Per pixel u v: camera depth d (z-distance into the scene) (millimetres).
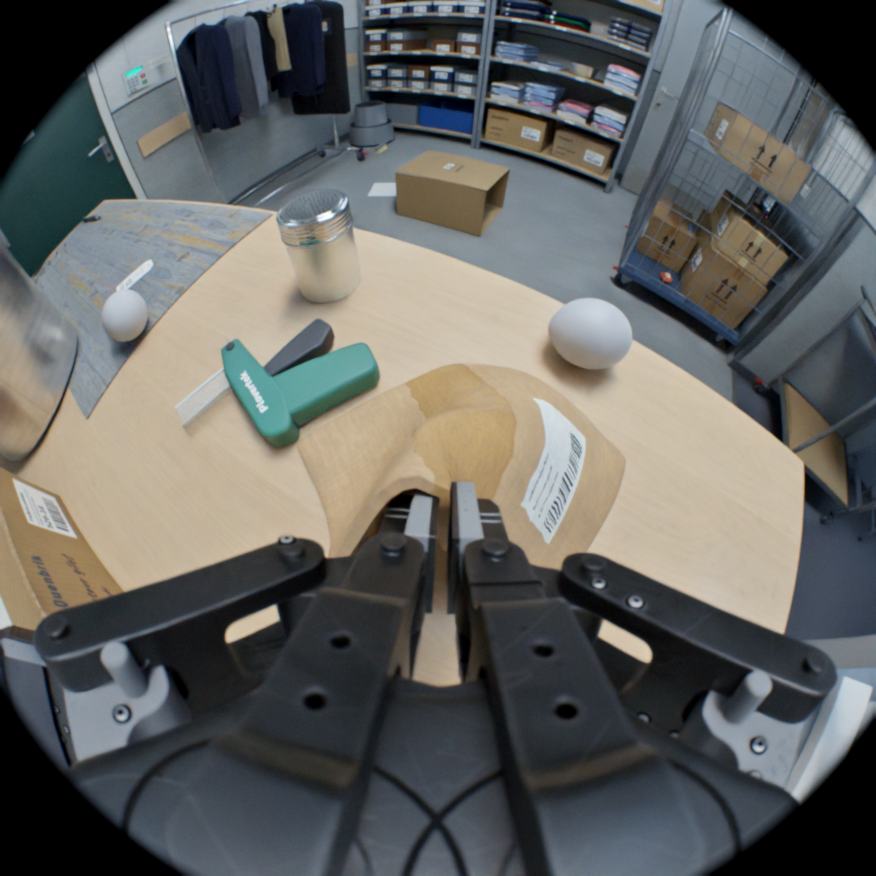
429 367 296
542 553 182
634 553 240
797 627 919
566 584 57
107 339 301
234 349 266
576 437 205
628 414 289
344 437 263
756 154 644
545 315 329
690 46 797
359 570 56
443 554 236
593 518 220
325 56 1194
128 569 205
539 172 2194
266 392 251
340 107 1599
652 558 238
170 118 961
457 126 2206
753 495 262
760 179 721
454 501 90
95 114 499
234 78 840
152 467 245
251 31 644
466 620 63
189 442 257
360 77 1938
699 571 233
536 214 1885
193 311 319
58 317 244
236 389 251
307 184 1995
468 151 2295
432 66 1744
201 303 323
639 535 245
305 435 266
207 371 287
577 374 302
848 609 898
